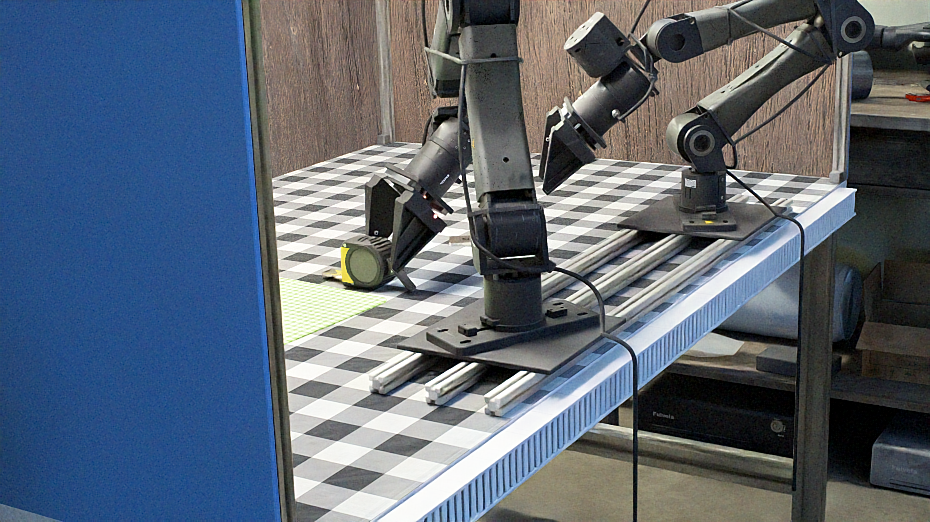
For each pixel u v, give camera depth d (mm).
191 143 1006
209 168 1003
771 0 1933
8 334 1165
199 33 976
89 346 1117
